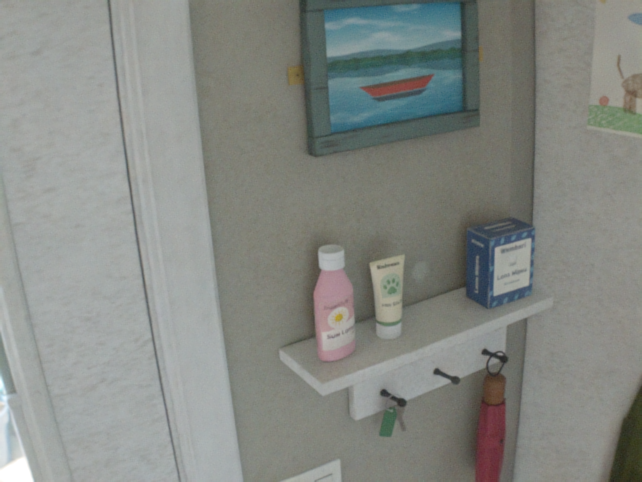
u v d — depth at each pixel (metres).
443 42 1.064
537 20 1.269
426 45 1.050
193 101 0.892
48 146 0.832
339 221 1.077
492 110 1.169
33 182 0.835
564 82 1.286
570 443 1.535
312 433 1.170
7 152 0.808
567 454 1.548
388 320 1.074
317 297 1.002
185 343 0.990
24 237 0.848
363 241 1.110
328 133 0.997
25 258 0.855
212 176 0.954
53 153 0.838
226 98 0.932
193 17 0.877
